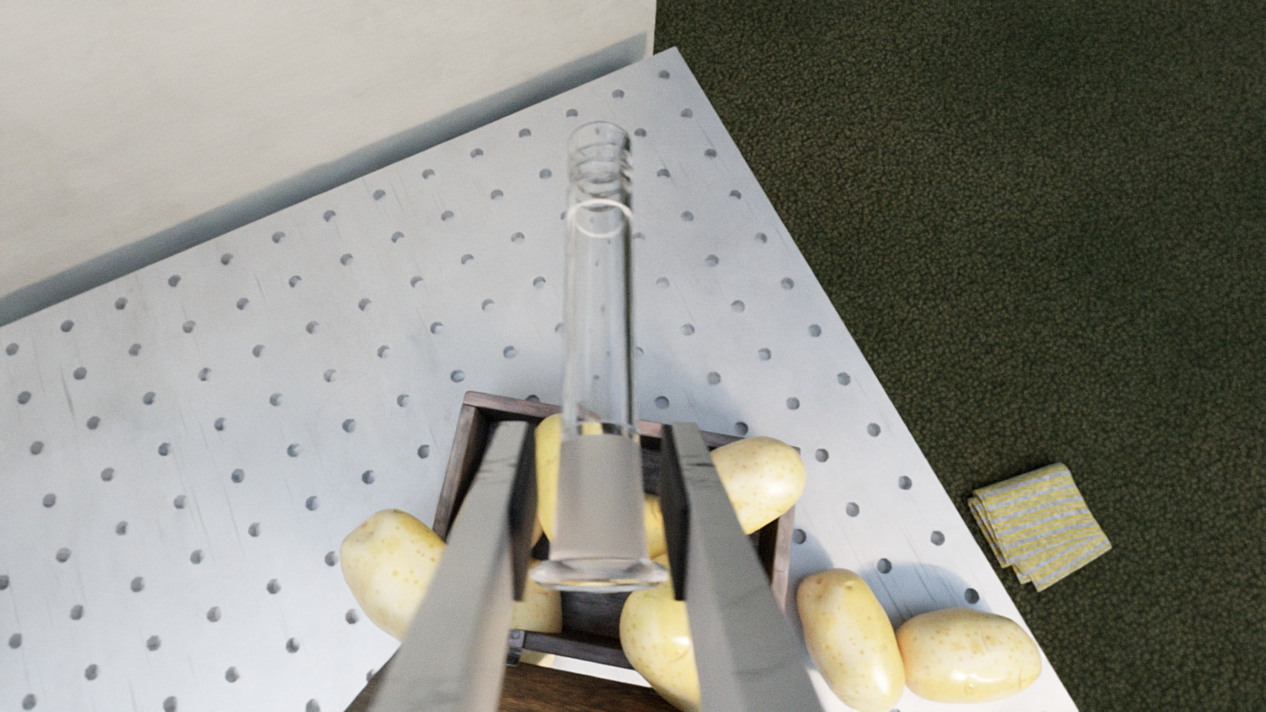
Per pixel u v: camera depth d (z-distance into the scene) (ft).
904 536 1.839
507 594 0.370
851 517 1.855
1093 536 4.629
